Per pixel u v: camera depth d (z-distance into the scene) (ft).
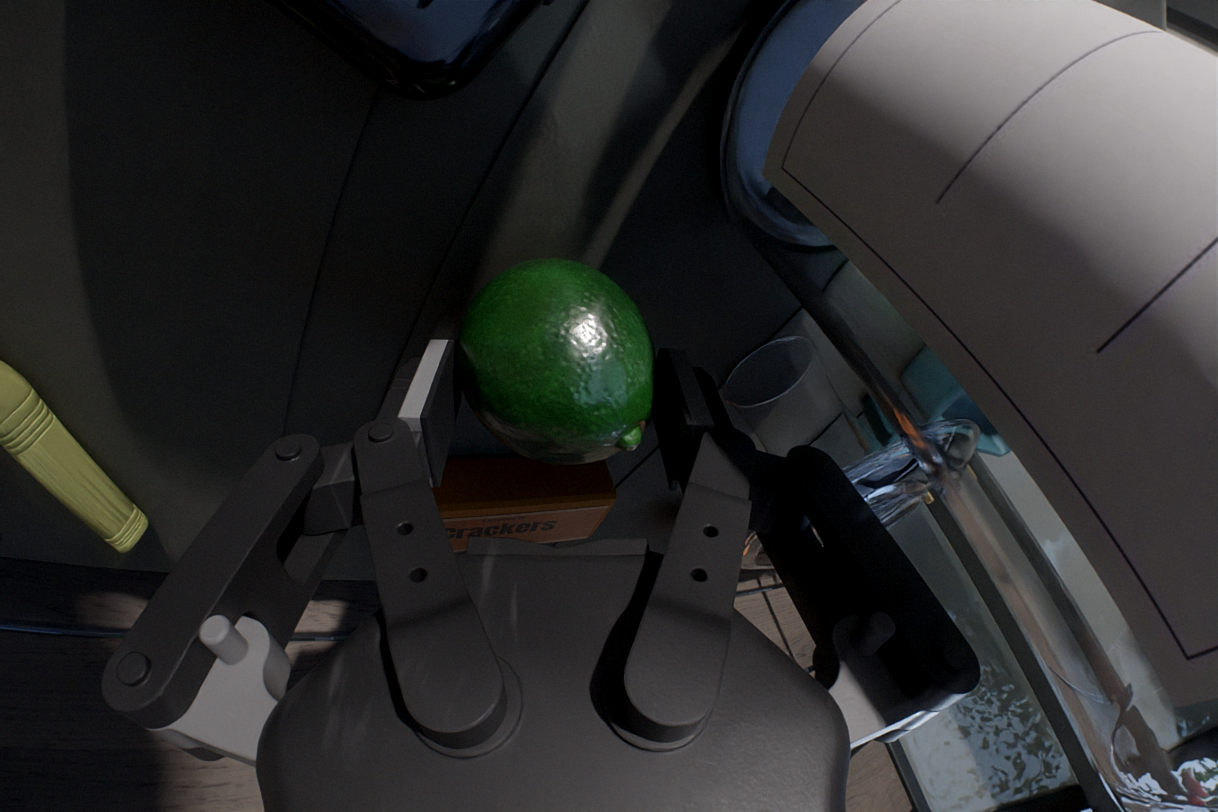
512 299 0.376
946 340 0.213
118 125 0.237
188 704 0.170
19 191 0.228
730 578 0.228
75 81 0.202
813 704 0.197
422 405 0.340
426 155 0.356
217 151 0.285
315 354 0.472
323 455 0.306
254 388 0.470
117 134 0.241
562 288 0.377
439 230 0.414
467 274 0.456
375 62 0.218
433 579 0.210
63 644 0.628
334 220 0.371
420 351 0.513
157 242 0.314
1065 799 1.238
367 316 0.460
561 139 0.377
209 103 0.258
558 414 0.368
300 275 0.393
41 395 0.359
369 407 0.561
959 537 1.684
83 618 0.680
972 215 0.188
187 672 0.172
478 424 0.644
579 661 0.207
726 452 0.329
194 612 0.188
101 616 0.707
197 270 0.348
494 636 0.212
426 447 0.347
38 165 0.225
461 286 0.465
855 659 0.237
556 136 0.374
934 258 0.210
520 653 0.207
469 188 0.392
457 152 0.363
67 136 0.223
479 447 0.686
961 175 0.191
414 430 0.336
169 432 0.469
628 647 0.215
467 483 0.660
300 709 0.169
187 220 0.313
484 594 0.229
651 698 0.171
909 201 0.218
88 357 0.357
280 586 0.250
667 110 0.381
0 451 0.383
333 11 0.189
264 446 0.543
